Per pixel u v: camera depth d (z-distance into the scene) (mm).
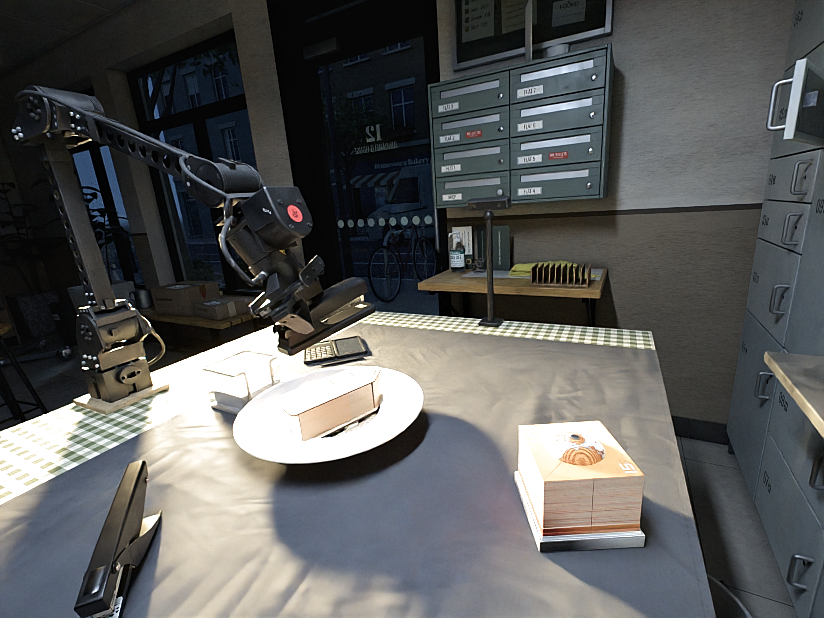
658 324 1696
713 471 1546
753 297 1406
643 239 1638
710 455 1638
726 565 1163
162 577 404
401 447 594
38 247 4434
